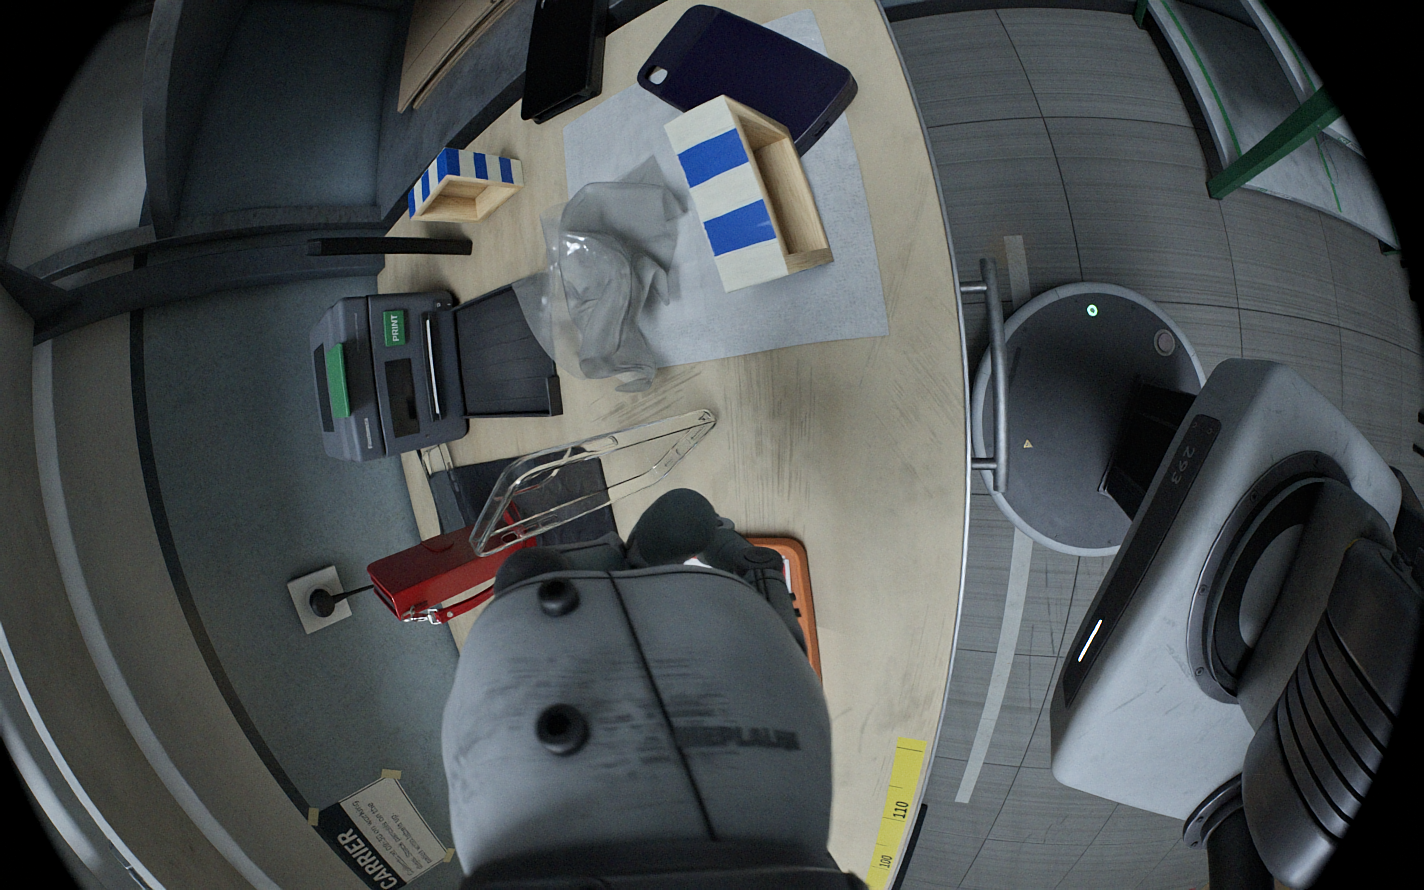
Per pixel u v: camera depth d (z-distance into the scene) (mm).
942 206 183
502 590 74
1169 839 613
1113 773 151
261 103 309
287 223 404
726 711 52
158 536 303
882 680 269
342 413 345
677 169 255
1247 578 99
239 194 343
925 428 220
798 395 257
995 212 762
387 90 475
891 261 206
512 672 53
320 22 316
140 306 241
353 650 555
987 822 1084
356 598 569
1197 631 119
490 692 51
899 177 189
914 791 272
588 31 238
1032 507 697
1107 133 522
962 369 203
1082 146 577
